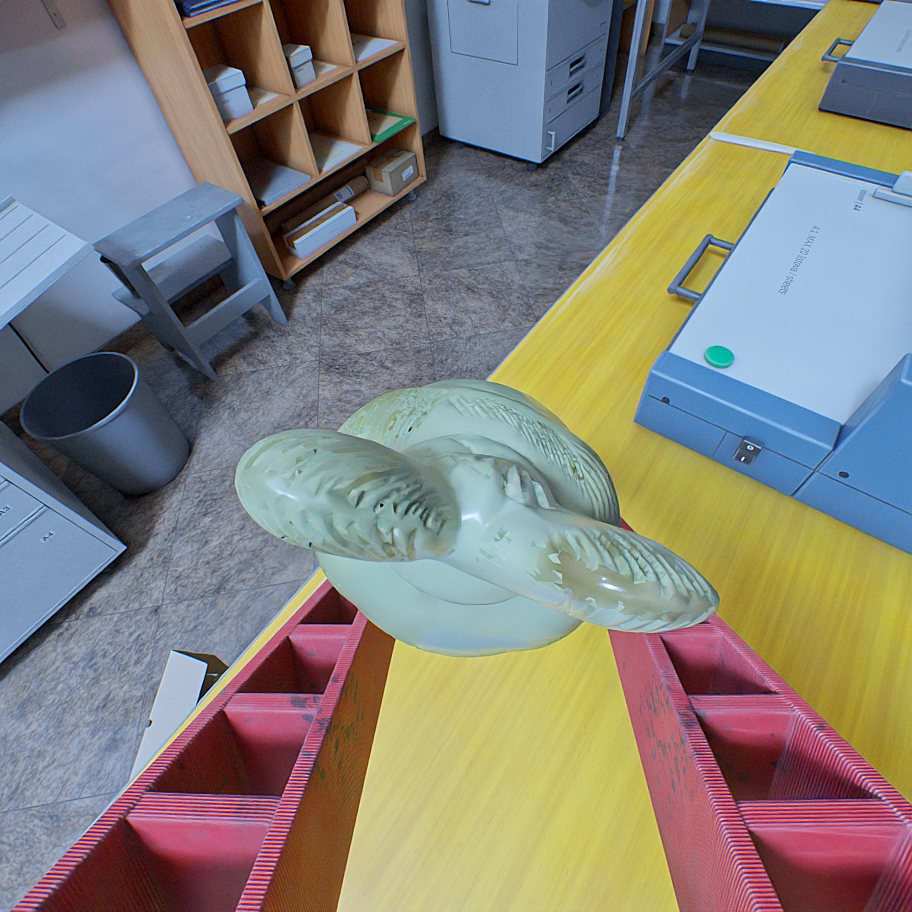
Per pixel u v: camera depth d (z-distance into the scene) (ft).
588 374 1.582
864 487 1.123
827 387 1.221
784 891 0.173
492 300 6.313
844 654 1.077
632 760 0.981
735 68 10.469
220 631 4.042
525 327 5.999
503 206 7.592
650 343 1.651
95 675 3.872
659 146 8.528
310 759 0.187
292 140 5.776
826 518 1.264
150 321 5.559
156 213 4.801
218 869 0.176
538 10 6.334
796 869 0.168
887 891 0.168
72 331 5.470
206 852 0.172
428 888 0.879
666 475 1.357
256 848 0.170
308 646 0.257
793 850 0.164
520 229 7.212
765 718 0.205
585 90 7.980
